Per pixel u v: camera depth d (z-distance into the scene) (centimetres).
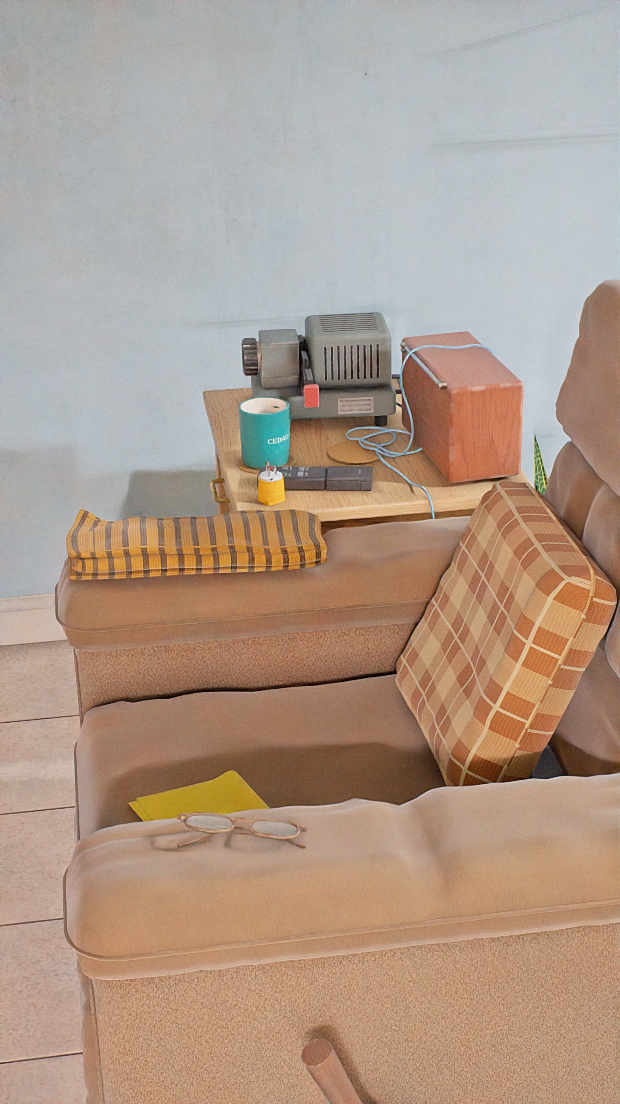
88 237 314.7
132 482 336.9
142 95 305.2
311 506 254.5
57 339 322.1
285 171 315.0
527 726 197.2
